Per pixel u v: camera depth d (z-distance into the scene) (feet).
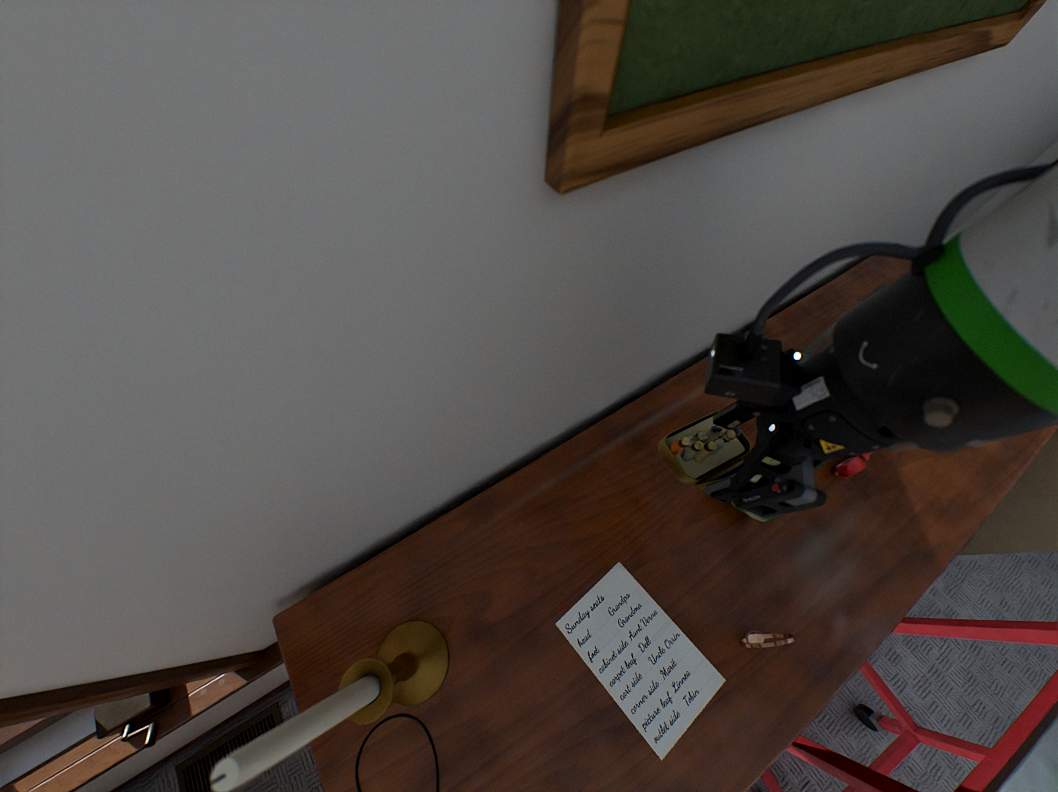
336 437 0.933
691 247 1.184
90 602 0.880
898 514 1.760
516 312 0.943
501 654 1.488
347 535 1.480
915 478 1.850
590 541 1.704
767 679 1.442
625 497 1.804
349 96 0.421
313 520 1.215
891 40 0.834
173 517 0.818
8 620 0.760
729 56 0.628
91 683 1.221
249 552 1.141
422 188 0.559
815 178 1.284
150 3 0.290
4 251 0.353
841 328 0.668
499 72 0.488
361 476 1.164
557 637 1.517
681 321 1.689
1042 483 2.662
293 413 0.781
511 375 1.193
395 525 1.707
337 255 0.567
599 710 1.398
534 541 1.703
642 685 1.435
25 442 0.508
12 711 0.986
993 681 3.659
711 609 1.567
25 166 0.319
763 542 1.700
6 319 0.394
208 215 0.435
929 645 3.835
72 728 1.920
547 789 1.284
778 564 1.653
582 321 1.172
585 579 1.625
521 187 0.656
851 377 0.628
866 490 1.820
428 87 0.458
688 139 0.708
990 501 1.789
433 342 0.856
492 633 1.524
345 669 1.457
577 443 1.942
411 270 0.667
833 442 0.740
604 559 1.666
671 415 2.025
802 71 0.746
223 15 0.319
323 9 0.353
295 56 0.369
